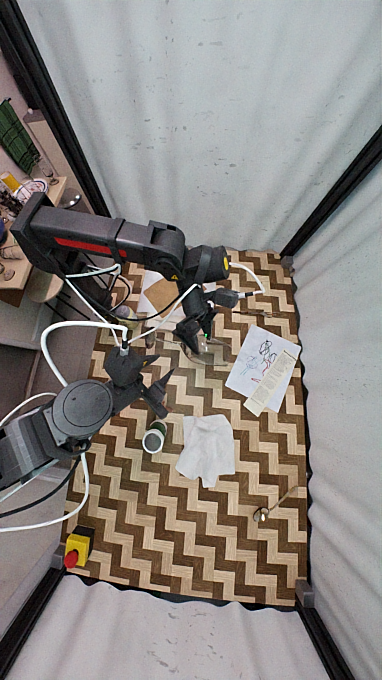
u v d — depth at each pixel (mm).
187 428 543
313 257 563
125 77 281
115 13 215
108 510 493
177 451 530
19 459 156
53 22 222
